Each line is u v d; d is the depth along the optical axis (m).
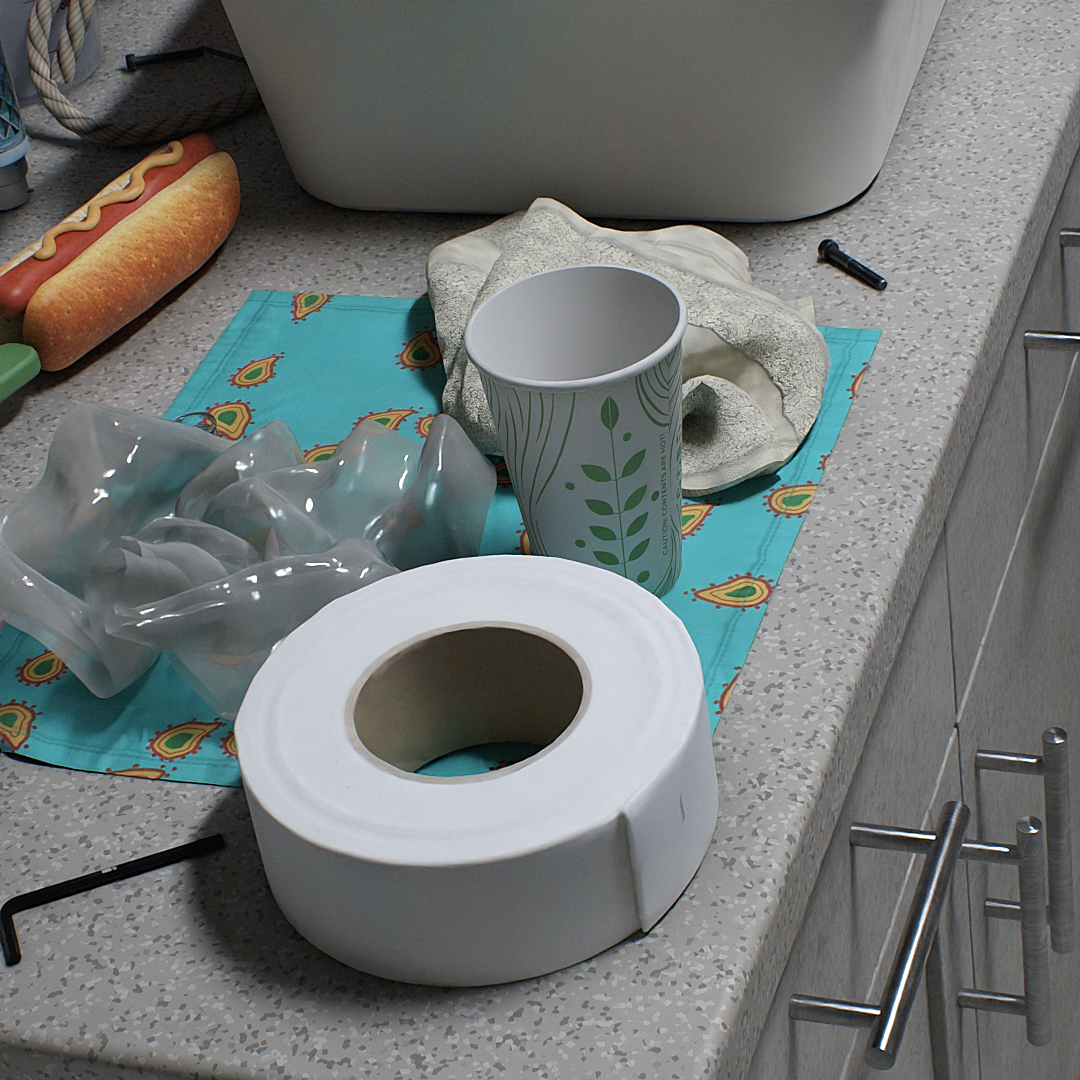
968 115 1.355
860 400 1.180
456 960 0.935
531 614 1.005
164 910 0.991
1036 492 1.506
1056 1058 1.781
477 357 1.034
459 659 1.011
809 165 1.274
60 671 1.105
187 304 1.312
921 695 1.276
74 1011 0.958
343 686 0.987
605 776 0.931
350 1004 0.943
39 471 1.219
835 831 1.144
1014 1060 1.636
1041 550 1.535
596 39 1.251
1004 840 1.547
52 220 1.392
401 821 0.928
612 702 0.961
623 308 1.078
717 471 1.132
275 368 1.257
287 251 1.338
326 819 0.934
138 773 1.050
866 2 1.231
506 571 1.026
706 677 1.051
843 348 1.210
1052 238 1.488
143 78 1.501
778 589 1.088
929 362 1.195
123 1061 0.940
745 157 1.273
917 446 1.149
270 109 1.344
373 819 0.930
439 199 1.336
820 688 1.038
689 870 0.962
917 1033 1.371
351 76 1.300
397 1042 0.927
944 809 1.168
